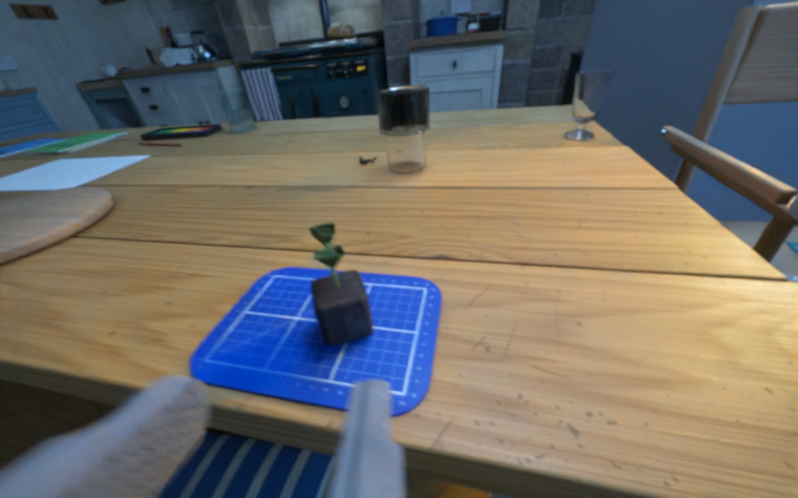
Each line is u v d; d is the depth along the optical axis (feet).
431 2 7.563
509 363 0.672
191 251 1.194
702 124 1.870
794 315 0.705
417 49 6.628
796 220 1.222
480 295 0.851
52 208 1.536
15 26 8.056
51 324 0.918
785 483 0.464
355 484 0.184
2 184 2.209
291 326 0.811
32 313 0.969
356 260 1.042
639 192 1.252
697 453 0.506
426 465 0.584
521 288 0.859
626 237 1.010
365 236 1.168
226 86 8.134
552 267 0.921
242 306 0.893
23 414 1.805
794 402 0.555
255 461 1.366
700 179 2.907
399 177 1.625
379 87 7.505
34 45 8.423
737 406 0.558
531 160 1.650
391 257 1.040
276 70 7.043
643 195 1.228
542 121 2.273
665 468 0.493
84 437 0.216
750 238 1.964
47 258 1.255
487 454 0.532
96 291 1.035
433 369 0.677
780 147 2.718
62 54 9.003
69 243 1.348
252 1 7.896
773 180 1.271
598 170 1.463
